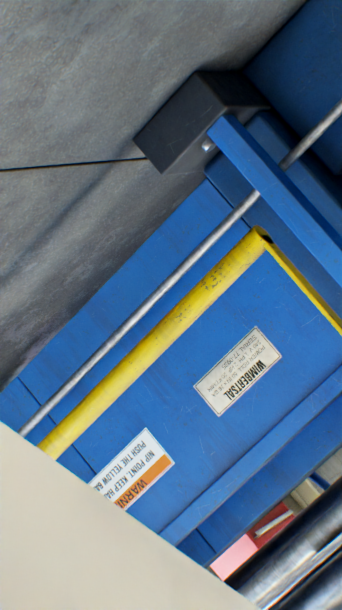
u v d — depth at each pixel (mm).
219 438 3337
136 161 3293
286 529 3693
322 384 3204
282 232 3213
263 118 3205
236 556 9085
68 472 63
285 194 3033
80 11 2486
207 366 3328
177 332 2992
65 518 60
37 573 55
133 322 3298
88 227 3439
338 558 3636
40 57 2525
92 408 3083
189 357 3344
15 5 2312
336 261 3005
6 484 58
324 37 3187
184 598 61
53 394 3406
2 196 2920
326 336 3204
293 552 3074
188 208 3303
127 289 3389
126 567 60
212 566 9160
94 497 63
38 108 2693
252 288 3262
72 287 3738
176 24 2814
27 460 61
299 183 3184
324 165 3261
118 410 3434
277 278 3235
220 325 3304
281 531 3708
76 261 3586
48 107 2720
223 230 3183
